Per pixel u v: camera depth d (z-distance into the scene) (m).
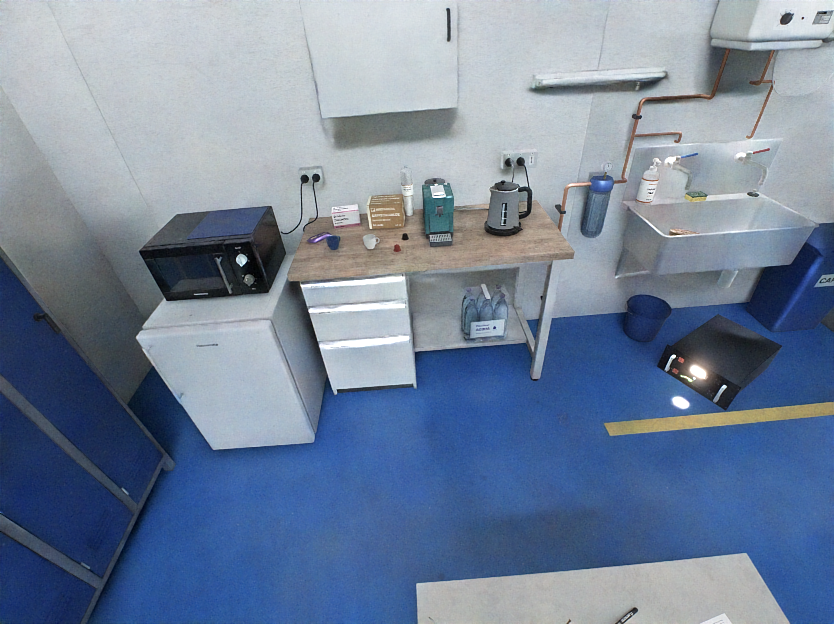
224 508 1.841
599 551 1.595
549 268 1.867
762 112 1.941
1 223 1.710
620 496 1.766
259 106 1.862
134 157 1.975
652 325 2.418
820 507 1.656
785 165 2.156
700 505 1.707
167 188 2.082
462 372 2.430
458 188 2.163
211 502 1.868
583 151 2.066
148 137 1.920
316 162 2.039
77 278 2.101
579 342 2.570
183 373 1.687
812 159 2.139
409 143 2.003
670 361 2.232
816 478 1.757
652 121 1.985
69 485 1.413
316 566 1.621
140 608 1.531
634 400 2.177
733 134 2.040
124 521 1.658
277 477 1.952
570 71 1.820
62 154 1.945
